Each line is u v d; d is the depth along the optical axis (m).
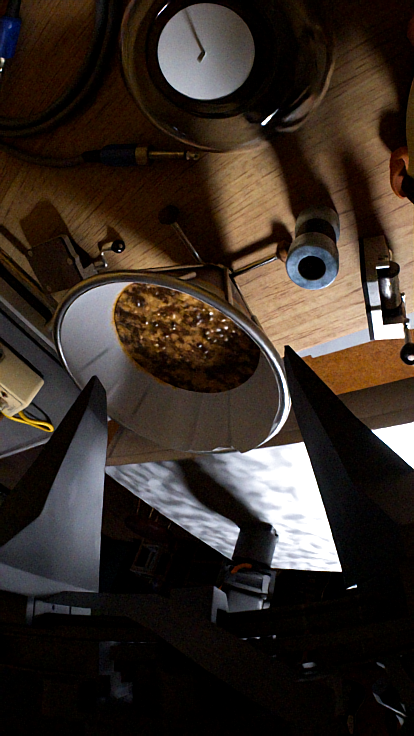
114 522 4.110
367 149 0.154
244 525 0.527
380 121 0.141
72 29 0.142
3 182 0.234
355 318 0.233
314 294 0.231
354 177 0.167
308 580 2.523
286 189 0.185
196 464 0.435
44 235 0.263
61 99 0.172
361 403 0.318
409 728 0.109
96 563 0.115
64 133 0.194
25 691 3.744
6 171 0.226
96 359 0.215
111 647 0.065
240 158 0.180
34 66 0.162
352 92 0.136
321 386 0.104
